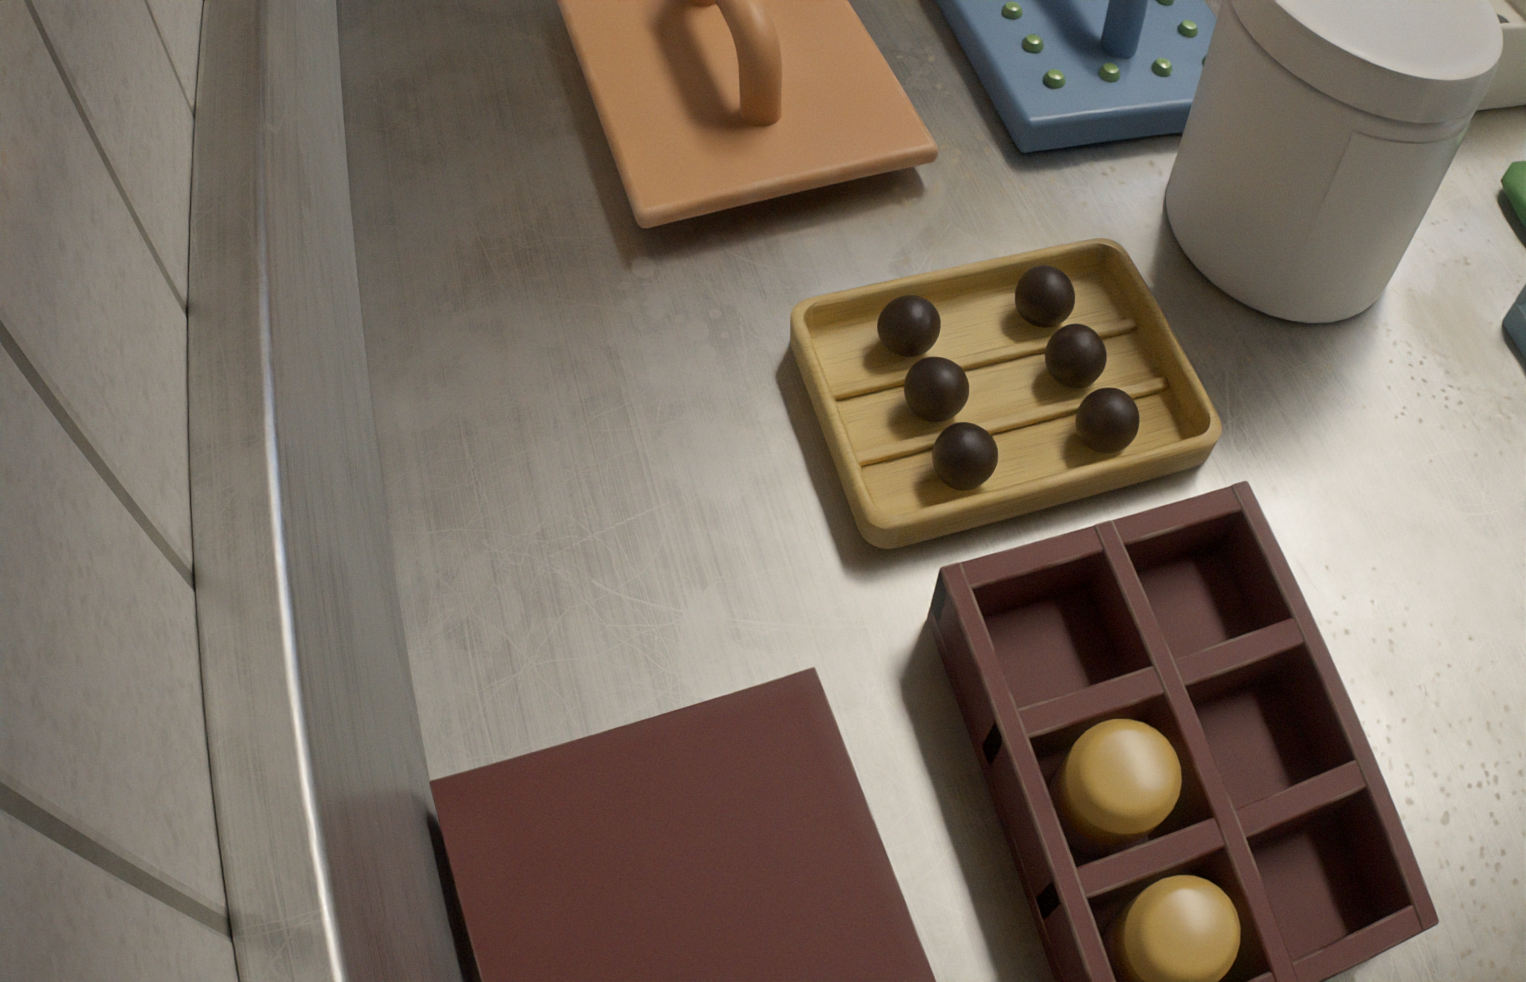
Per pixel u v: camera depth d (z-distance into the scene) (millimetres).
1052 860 268
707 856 278
